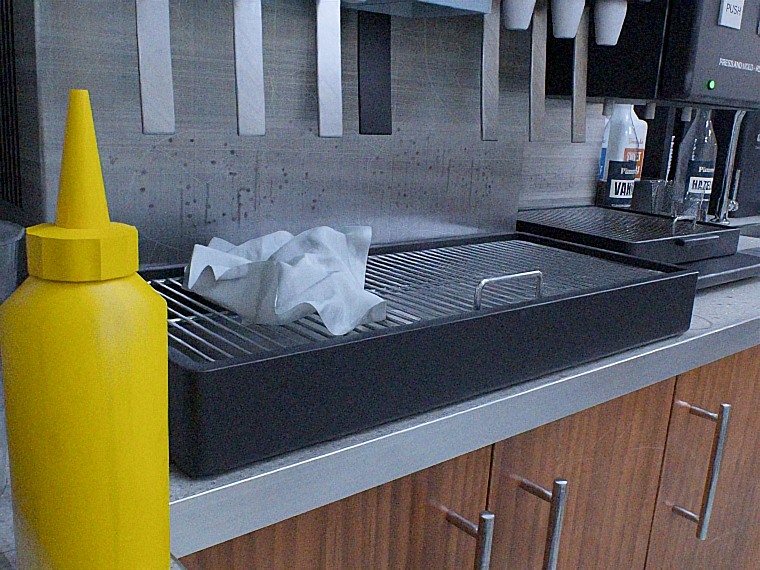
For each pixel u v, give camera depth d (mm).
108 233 304
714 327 856
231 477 456
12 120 639
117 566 321
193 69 657
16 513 319
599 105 1322
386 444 527
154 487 330
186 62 651
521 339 620
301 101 736
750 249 1374
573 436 708
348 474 509
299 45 721
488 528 574
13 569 356
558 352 660
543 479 690
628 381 733
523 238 975
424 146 856
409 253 838
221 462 451
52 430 299
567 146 1288
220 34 666
